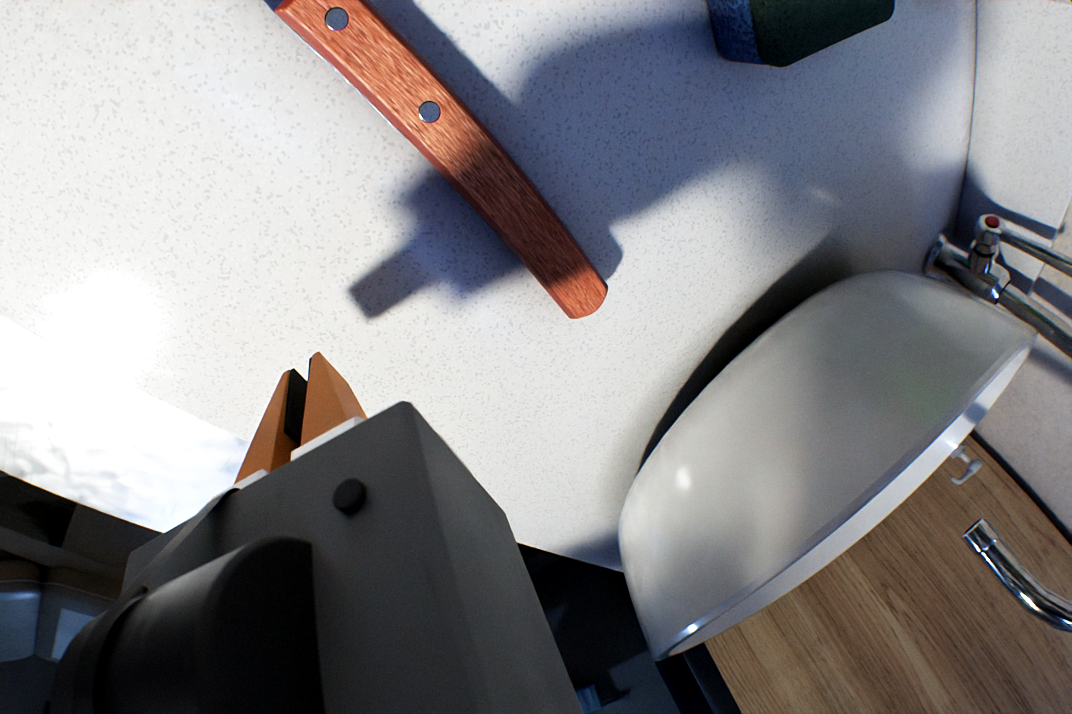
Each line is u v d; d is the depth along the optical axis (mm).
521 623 69
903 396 133
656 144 151
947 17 114
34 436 330
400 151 130
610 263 187
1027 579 137
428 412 218
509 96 126
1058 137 109
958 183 218
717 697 1508
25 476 355
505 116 131
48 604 573
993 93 139
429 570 52
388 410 75
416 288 168
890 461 127
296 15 82
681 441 231
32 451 339
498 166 127
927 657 319
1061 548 238
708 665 1613
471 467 260
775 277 227
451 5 100
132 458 399
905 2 110
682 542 209
